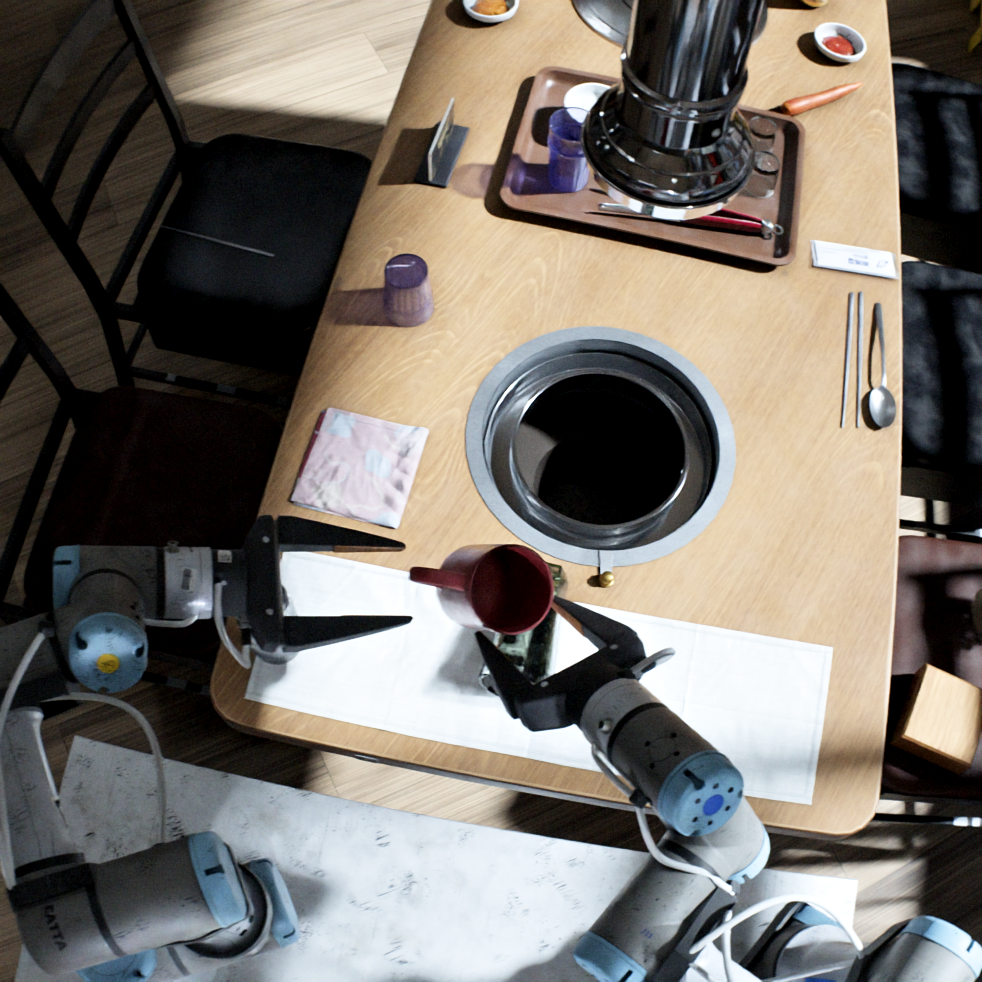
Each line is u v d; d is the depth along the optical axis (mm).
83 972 944
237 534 1667
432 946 1160
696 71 801
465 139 1650
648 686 1303
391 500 1390
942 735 1497
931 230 2081
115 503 1685
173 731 1998
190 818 1212
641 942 793
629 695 858
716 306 1533
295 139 2600
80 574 906
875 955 812
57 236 1715
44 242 2466
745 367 1492
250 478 1706
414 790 1966
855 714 1292
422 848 1206
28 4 2849
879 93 1735
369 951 1155
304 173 1965
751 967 990
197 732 1999
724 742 1276
